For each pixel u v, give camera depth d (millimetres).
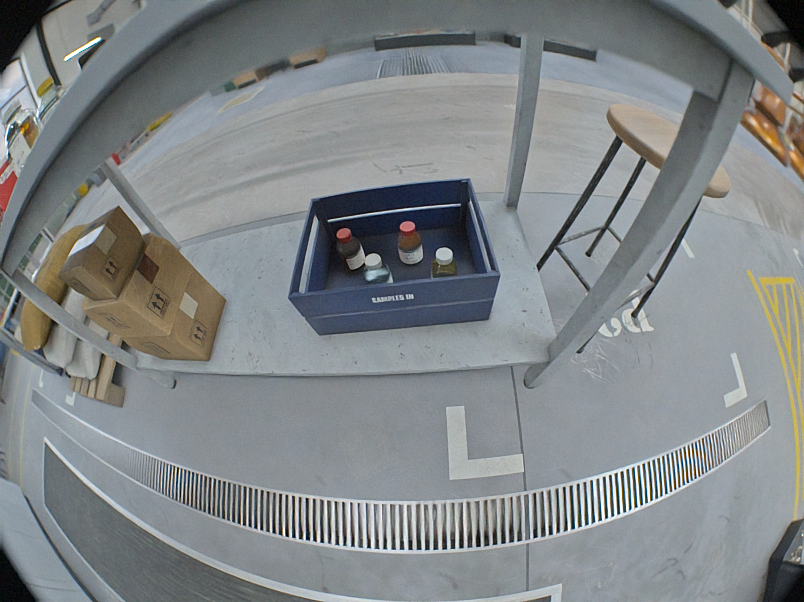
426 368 603
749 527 287
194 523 606
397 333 650
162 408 822
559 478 626
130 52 55
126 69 66
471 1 90
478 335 628
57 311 368
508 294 671
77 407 831
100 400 796
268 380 853
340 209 703
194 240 1291
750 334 680
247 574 530
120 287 396
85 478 625
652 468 575
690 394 651
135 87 93
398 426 753
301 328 682
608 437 654
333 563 565
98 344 525
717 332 729
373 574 547
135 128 120
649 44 82
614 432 658
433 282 506
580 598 423
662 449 594
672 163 177
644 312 826
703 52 63
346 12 95
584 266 947
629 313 833
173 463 713
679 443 585
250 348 668
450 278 503
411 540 674
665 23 62
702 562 326
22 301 732
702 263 896
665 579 358
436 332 642
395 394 799
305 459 722
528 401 746
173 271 541
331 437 751
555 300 892
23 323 403
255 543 589
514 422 722
